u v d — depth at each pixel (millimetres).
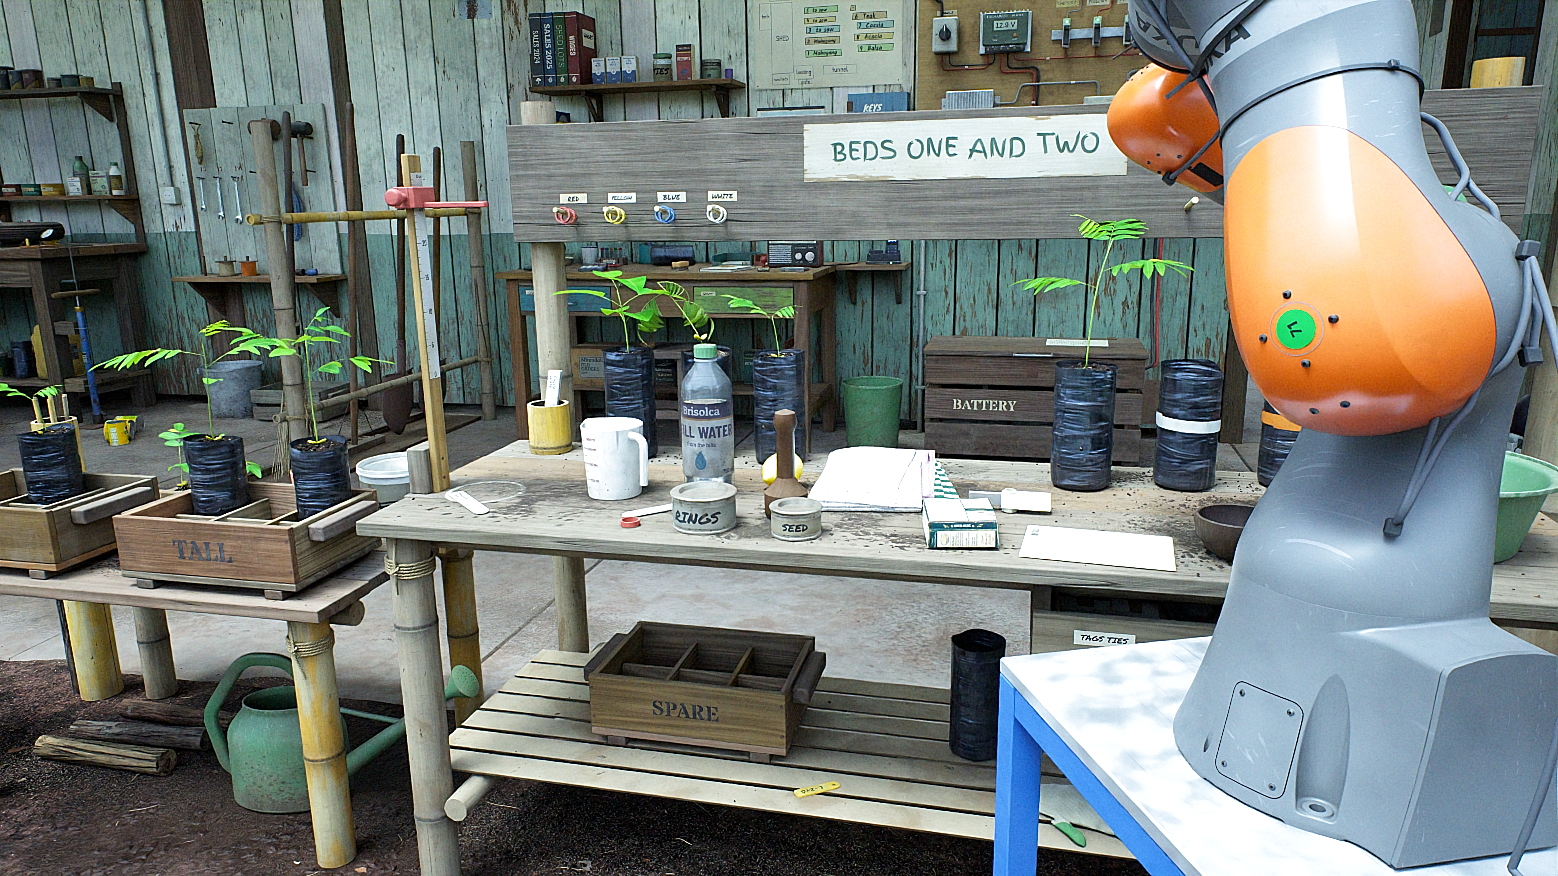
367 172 5027
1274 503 803
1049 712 919
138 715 2161
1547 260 4369
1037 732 951
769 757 1586
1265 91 729
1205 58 778
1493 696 677
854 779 1542
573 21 4404
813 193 1683
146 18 5116
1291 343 681
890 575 1351
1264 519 800
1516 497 1141
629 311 4199
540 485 1603
